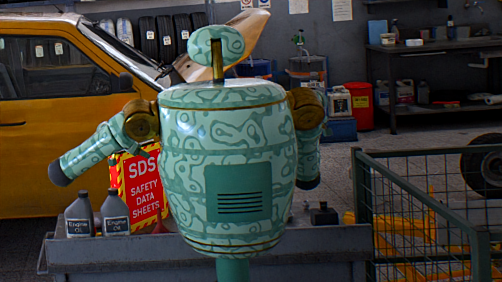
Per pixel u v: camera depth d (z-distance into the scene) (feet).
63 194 12.833
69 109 12.724
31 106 12.800
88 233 7.215
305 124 5.905
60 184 6.382
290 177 5.570
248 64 22.168
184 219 5.754
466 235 8.440
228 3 23.492
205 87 5.742
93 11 23.958
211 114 5.462
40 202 12.921
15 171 12.843
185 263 6.950
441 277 10.486
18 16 14.127
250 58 21.605
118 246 7.004
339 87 21.329
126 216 7.195
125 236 6.999
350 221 10.802
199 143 5.474
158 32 21.835
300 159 6.287
